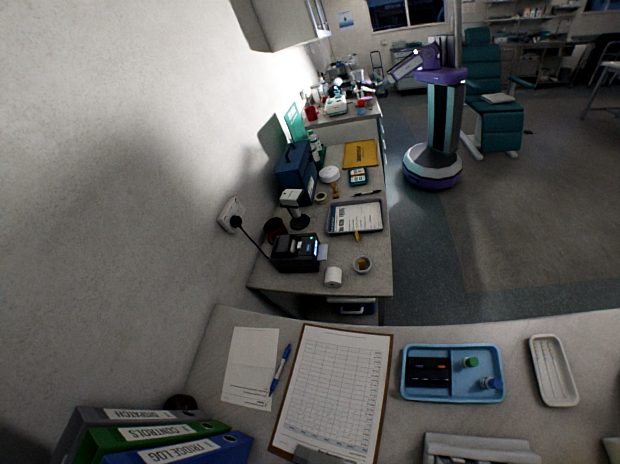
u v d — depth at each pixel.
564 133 1.555
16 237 0.175
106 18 0.269
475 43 1.474
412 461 0.212
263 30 0.969
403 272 1.346
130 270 0.368
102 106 0.306
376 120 1.246
